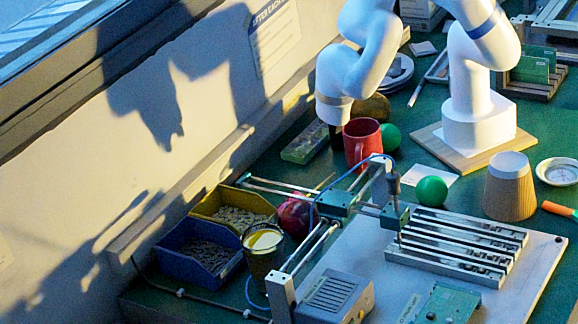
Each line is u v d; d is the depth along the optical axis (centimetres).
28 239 155.4
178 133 185.1
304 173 201.5
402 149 203.9
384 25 166.2
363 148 193.8
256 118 204.5
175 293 173.4
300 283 171.5
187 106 185.9
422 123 211.6
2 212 149.3
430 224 175.0
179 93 182.9
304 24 218.8
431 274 166.4
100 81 163.3
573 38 231.3
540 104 211.2
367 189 174.2
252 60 202.8
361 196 172.5
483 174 191.8
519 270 163.9
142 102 173.8
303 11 217.3
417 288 163.8
